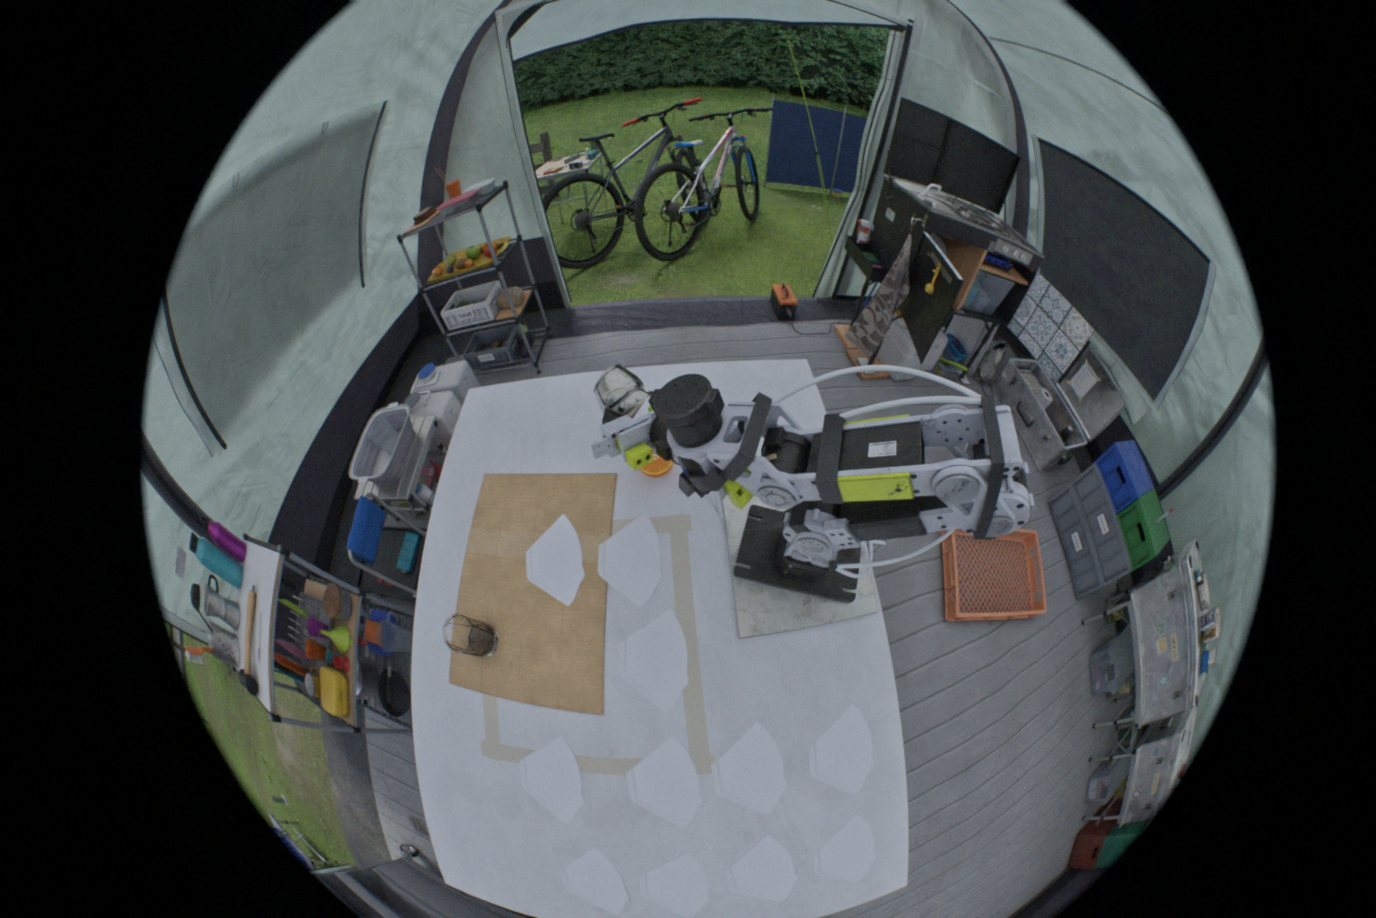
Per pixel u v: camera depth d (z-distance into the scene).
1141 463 0.847
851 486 0.315
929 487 0.282
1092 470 1.061
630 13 0.850
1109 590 1.062
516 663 0.468
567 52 3.769
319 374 0.946
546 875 0.253
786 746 0.420
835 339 1.974
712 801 0.370
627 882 0.269
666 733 0.432
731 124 2.063
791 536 0.456
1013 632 1.063
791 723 0.441
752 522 0.599
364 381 1.377
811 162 3.322
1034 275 1.120
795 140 3.083
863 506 0.383
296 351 0.708
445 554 0.560
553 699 0.444
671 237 2.671
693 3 0.820
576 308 2.102
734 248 2.566
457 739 0.377
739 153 2.319
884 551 1.303
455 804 0.300
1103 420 1.233
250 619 0.256
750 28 3.765
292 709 0.553
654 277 2.295
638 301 2.126
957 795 0.711
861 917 0.420
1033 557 1.192
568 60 3.915
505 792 0.341
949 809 0.681
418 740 0.354
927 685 1.002
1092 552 1.021
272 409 0.656
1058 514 1.310
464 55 0.563
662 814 0.354
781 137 3.059
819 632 0.519
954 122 0.857
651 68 4.487
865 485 0.306
